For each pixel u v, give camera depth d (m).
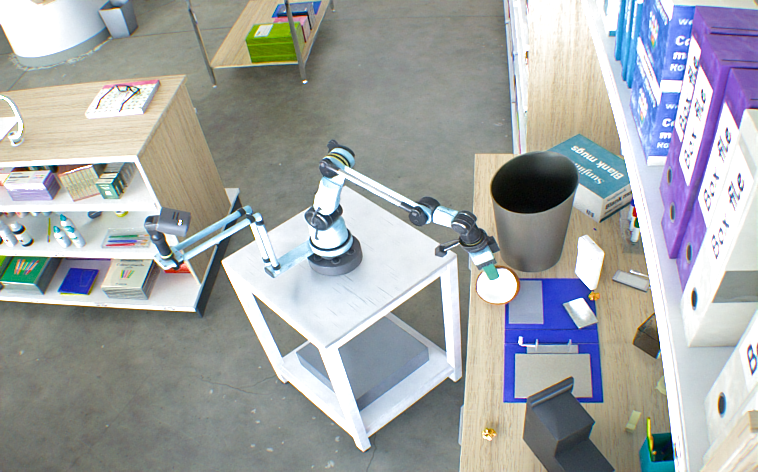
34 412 2.694
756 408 0.525
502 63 4.275
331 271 2.034
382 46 4.562
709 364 0.748
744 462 0.336
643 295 1.788
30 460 2.517
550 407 1.357
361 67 4.386
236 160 3.805
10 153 2.510
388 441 2.497
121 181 2.631
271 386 2.722
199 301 2.983
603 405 1.565
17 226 2.808
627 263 1.875
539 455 1.461
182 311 3.049
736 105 0.616
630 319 1.737
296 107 4.122
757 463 0.338
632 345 1.678
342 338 1.911
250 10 4.867
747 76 0.614
